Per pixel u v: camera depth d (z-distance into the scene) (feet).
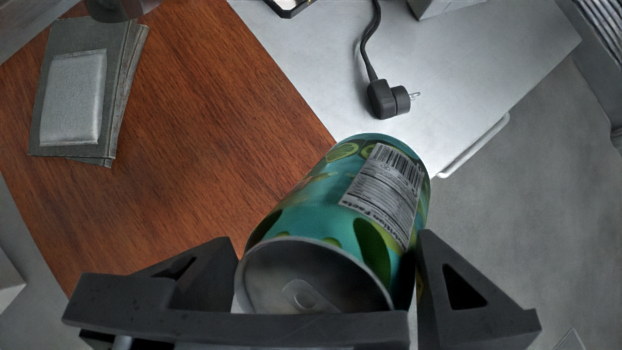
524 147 4.761
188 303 0.307
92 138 1.244
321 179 0.481
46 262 1.313
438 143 1.526
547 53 1.649
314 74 1.513
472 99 1.567
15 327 1.270
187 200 1.401
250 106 1.464
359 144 0.600
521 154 4.743
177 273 0.367
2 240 1.310
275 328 0.245
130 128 1.412
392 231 0.407
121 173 1.388
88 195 1.365
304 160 1.457
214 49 1.479
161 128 1.423
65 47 1.321
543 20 1.675
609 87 4.653
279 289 0.424
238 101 1.462
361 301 0.387
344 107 1.508
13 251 1.310
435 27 1.594
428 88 1.552
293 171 1.449
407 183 0.525
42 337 1.279
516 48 1.628
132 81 1.413
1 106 1.365
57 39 1.321
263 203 1.425
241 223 1.409
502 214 4.614
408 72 1.552
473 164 4.653
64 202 1.351
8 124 1.360
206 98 1.452
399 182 0.509
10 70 1.387
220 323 0.251
